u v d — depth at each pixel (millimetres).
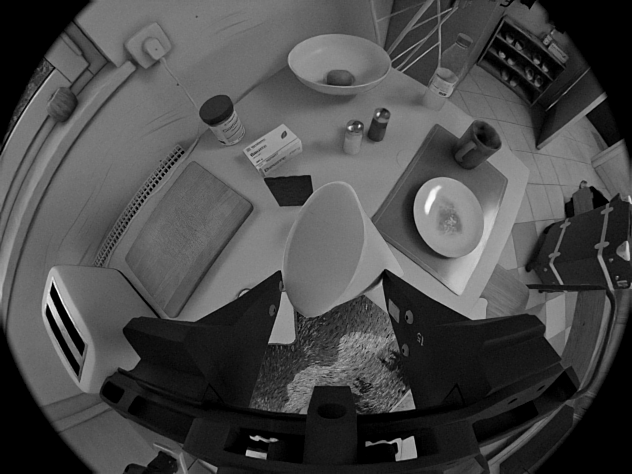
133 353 270
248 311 83
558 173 1164
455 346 52
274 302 110
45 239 308
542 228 1086
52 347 409
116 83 275
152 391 50
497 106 1319
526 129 1264
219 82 523
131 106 359
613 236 421
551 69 940
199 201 422
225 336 67
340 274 147
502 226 392
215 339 61
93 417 592
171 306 379
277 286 115
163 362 53
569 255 695
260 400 346
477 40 619
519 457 557
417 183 419
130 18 202
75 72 222
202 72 453
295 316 366
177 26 298
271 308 104
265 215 426
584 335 304
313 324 375
